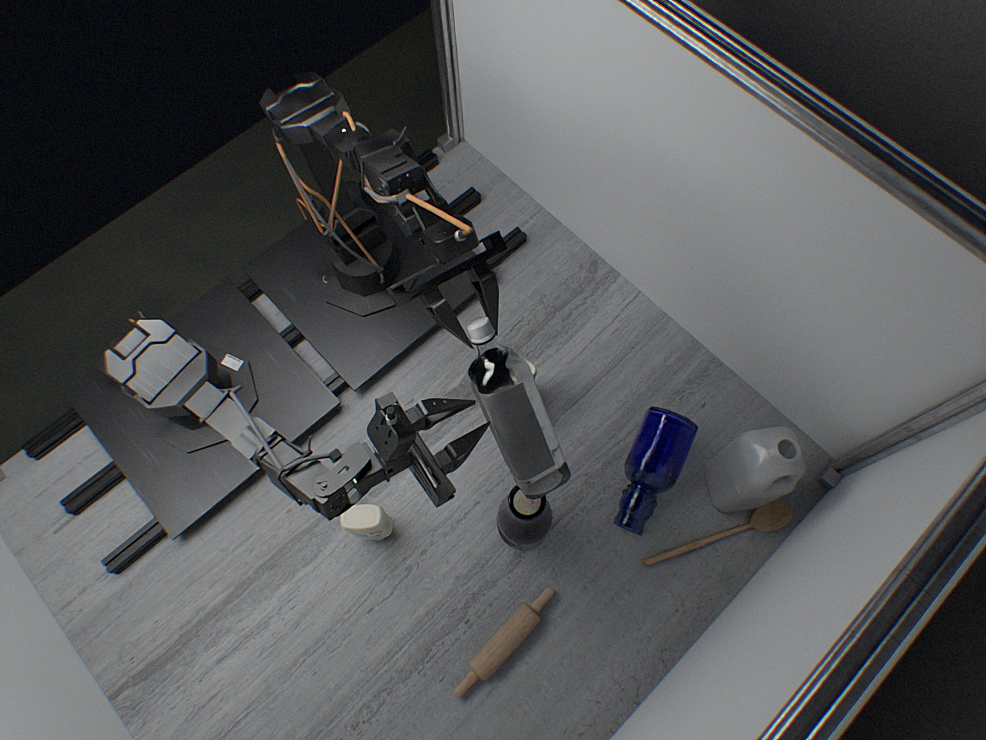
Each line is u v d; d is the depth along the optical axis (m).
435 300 0.769
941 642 0.842
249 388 1.245
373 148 0.788
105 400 1.245
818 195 0.859
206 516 1.201
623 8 0.897
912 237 0.793
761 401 1.289
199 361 0.842
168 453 1.207
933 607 0.552
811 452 1.251
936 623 0.889
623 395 1.292
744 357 1.247
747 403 1.287
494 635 1.100
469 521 1.200
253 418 0.801
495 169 1.493
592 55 1.006
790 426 1.270
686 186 1.045
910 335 0.899
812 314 1.022
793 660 0.703
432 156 1.468
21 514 1.201
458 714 1.083
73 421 1.235
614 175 1.172
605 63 0.996
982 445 0.754
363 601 1.148
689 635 1.130
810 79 2.015
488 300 0.789
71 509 1.175
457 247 0.681
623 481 1.229
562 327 1.346
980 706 0.685
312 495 0.732
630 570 1.169
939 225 0.722
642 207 1.173
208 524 1.196
